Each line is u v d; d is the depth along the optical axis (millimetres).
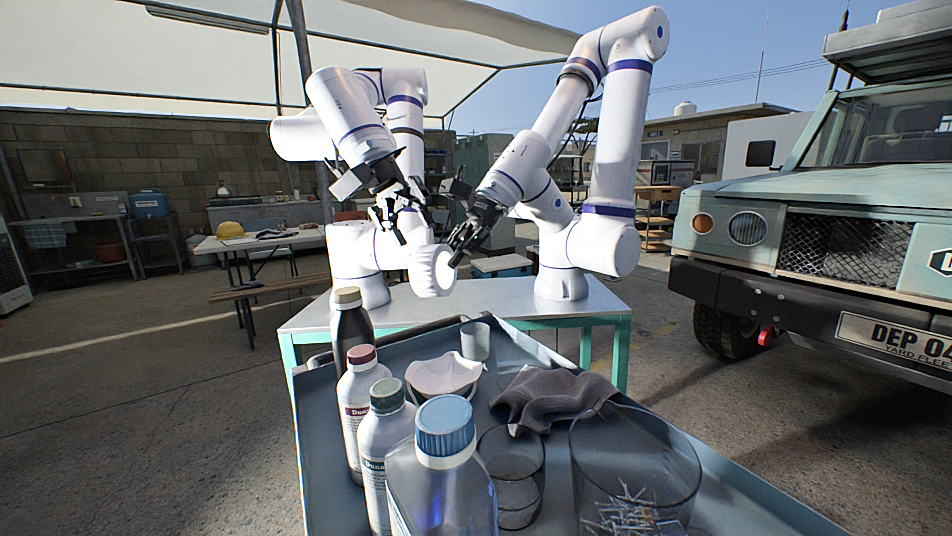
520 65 4590
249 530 1211
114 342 2670
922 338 1072
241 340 2645
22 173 4062
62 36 3138
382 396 334
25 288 3468
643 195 5091
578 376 620
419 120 1185
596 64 996
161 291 3883
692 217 1699
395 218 686
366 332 511
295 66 4275
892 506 1232
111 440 1653
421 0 2102
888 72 2957
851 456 1447
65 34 3120
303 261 5097
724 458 423
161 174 4744
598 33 980
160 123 4651
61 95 4093
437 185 7163
